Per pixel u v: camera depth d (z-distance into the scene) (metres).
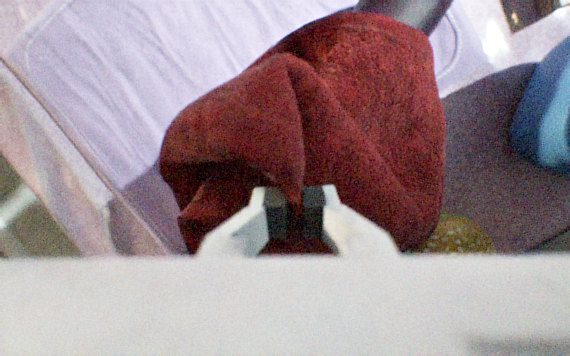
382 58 0.107
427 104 0.123
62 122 0.165
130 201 0.172
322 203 0.081
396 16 0.106
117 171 0.169
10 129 0.171
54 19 0.155
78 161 0.172
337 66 0.111
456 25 0.143
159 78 0.158
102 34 0.155
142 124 0.164
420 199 0.122
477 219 0.164
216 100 0.079
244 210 0.080
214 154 0.083
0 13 0.158
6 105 0.168
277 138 0.079
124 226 0.178
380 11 0.108
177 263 0.051
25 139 0.171
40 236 1.020
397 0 0.105
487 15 0.144
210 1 0.149
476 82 0.150
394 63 0.109
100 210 0.177
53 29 0.156
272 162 0.078
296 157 0.086
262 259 0.050
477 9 0.144
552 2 0.134
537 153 0.127
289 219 0.094
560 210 0.161
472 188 0.161
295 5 0.147
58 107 0.164
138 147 0.166
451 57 0.147
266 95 0.082
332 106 0.098
